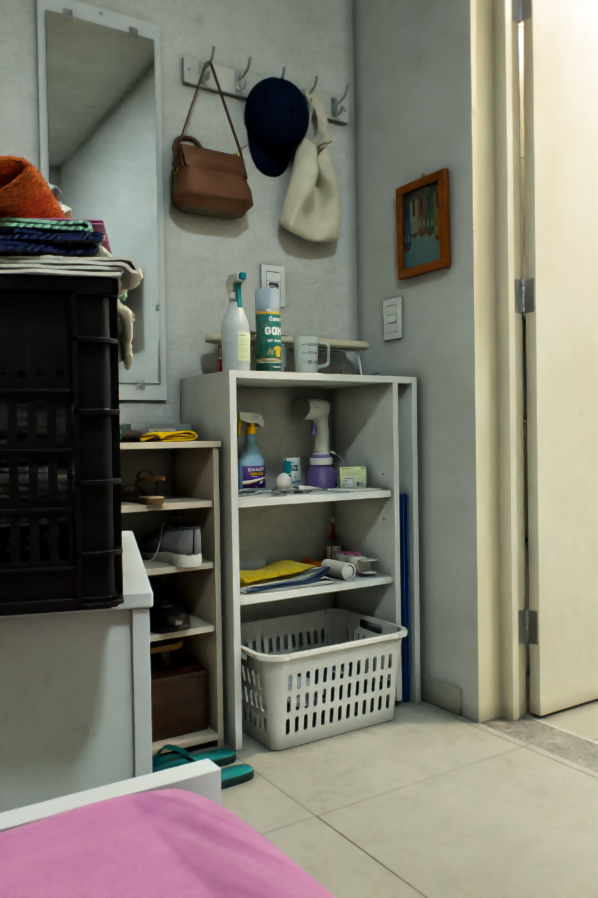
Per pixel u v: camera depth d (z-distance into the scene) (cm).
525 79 202.7
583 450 212.2
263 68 223.6
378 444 217.9
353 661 194.7
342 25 238.7
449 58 205.5
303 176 219.0
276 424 226.7
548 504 204.6
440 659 213.8
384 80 228.6
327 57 235.7
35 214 78.2
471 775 170.7
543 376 203.2
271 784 167.9
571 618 209.9
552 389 205.2
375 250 234.0
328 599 237.1
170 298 208.4
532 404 203.2
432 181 208.6
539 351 202.3
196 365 212.7
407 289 222.0
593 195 213.9
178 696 186.7
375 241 233.9
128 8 201.6
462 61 201.5
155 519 206.5
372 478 220.6
